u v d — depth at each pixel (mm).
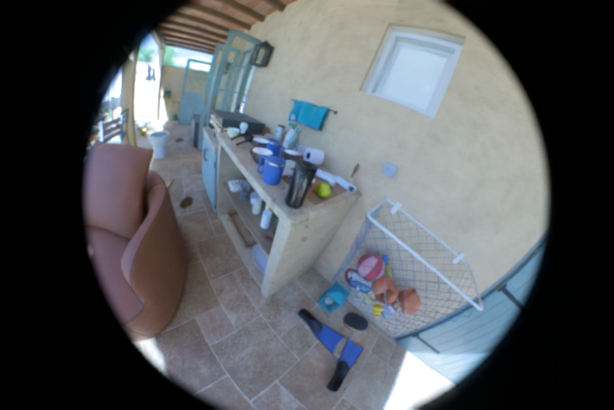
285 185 626
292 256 715
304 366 572
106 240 292
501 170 371
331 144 993
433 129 571
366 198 899
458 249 559
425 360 620
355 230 987
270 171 547
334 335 808
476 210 485
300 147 1056
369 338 835
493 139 373
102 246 260
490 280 415
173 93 2920
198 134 2264
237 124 1089
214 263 954
